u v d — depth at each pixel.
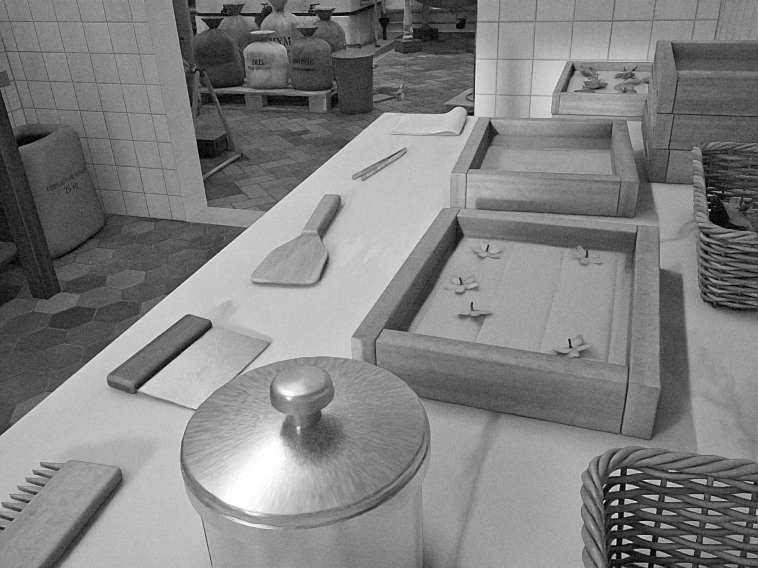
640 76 2.242
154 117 3.113
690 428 0.523
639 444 0.509
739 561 0.381
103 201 3.433
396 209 0.944
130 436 0.542
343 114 5.063
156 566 0.430
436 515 0.457
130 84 3.072
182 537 0.450
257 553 0.330
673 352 0.613
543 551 0.428
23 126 3.095
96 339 2.395
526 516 0.453
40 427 0.557
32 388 2.152
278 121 4.965
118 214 3.444
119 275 2.834
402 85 5.518
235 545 0.335
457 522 0.451
